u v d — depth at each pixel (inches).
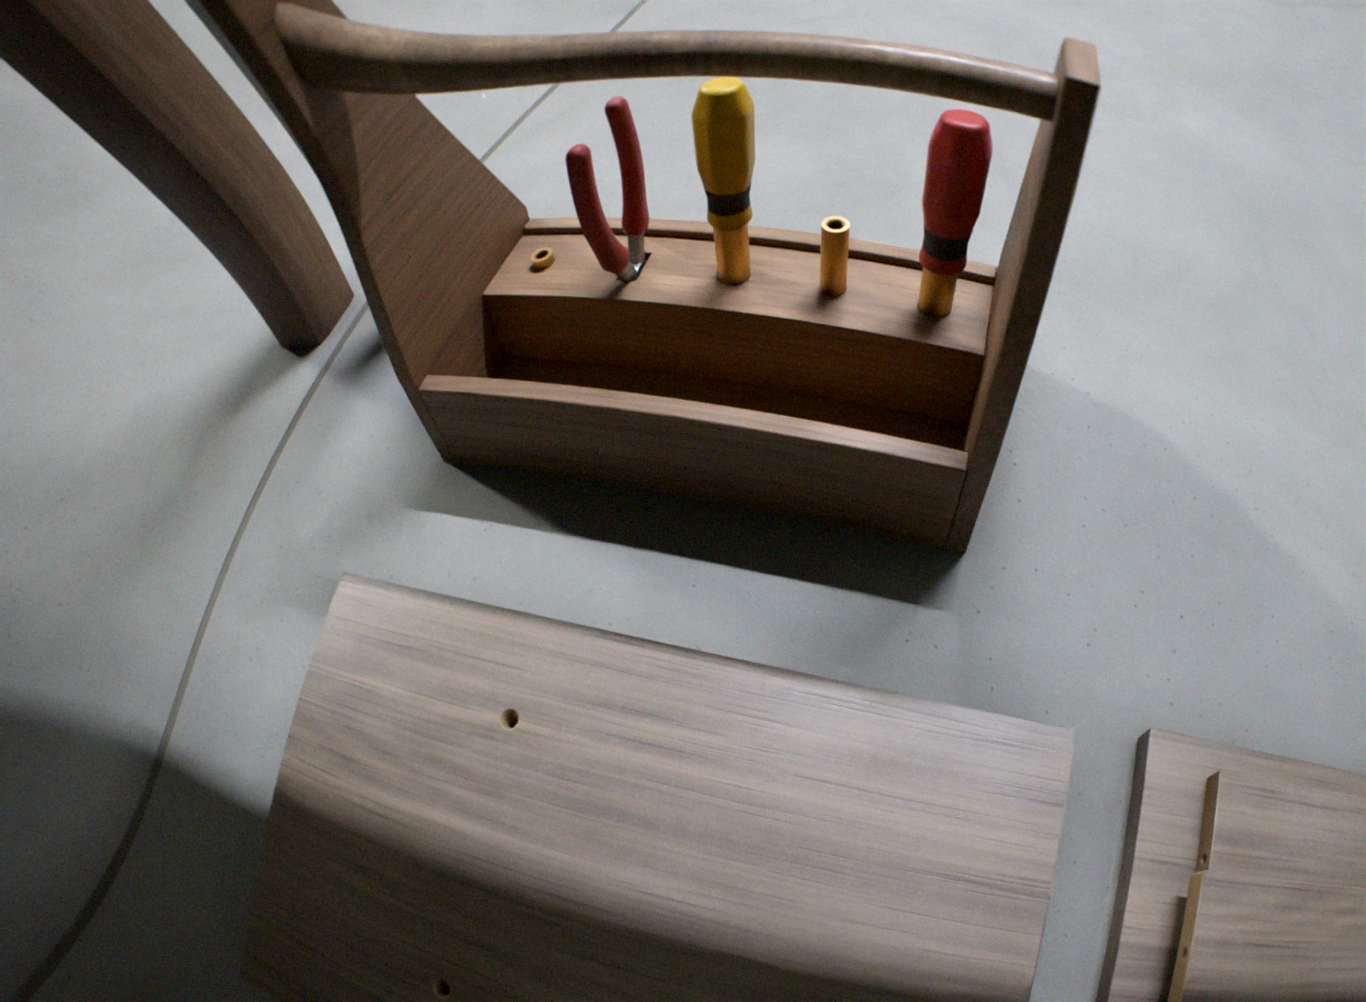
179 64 13.86
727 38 8.46
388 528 18.36
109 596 17.61
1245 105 28.04
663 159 23.51
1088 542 18.57
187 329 21.50
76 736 16.07
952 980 14.06
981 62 8.28
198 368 20.78
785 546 18.31
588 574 17.99
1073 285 21.58
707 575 18.03
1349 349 21.83
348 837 14.50
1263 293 22.32
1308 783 15.94
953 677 17.37
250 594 17.70
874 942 14.28
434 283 15.17
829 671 17.35
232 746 16.25
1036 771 15.42
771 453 16.37
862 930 14.35
